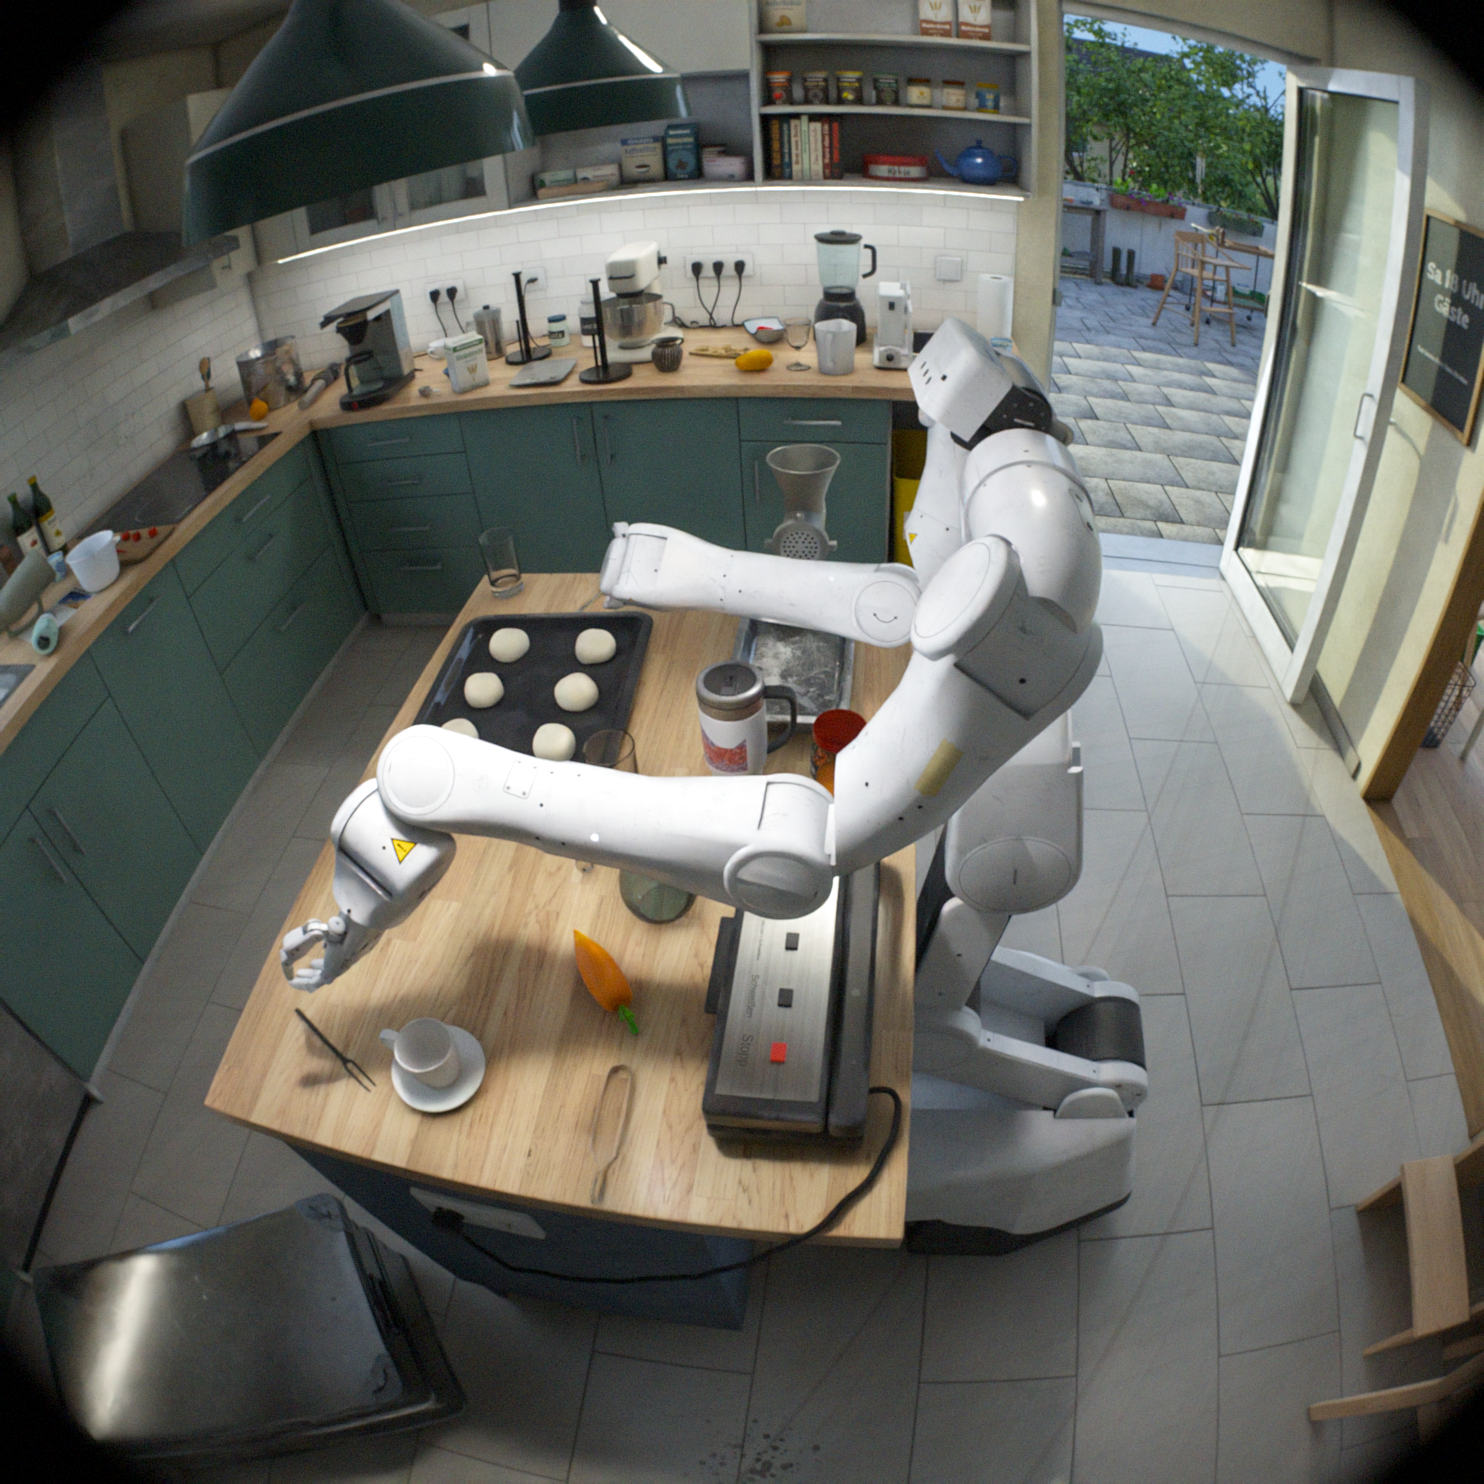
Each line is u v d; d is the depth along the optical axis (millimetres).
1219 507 3667
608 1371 1313
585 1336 1368
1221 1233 1412
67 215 1492
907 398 2292
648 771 1199
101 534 1777
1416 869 2047
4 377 1629
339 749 2650
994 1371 1274
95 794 1724
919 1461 1146
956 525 948
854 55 2080
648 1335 1373
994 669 556
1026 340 2690
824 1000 840
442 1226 884
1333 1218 1372
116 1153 1557
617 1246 925
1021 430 655
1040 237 2429
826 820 720
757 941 897
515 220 2567
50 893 1546
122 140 1752
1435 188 1428
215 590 2177
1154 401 4713
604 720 1280
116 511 2156
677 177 2330
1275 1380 1128
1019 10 1805
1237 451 4193
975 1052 1229
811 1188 764
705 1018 914
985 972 1368
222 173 328
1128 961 1954
